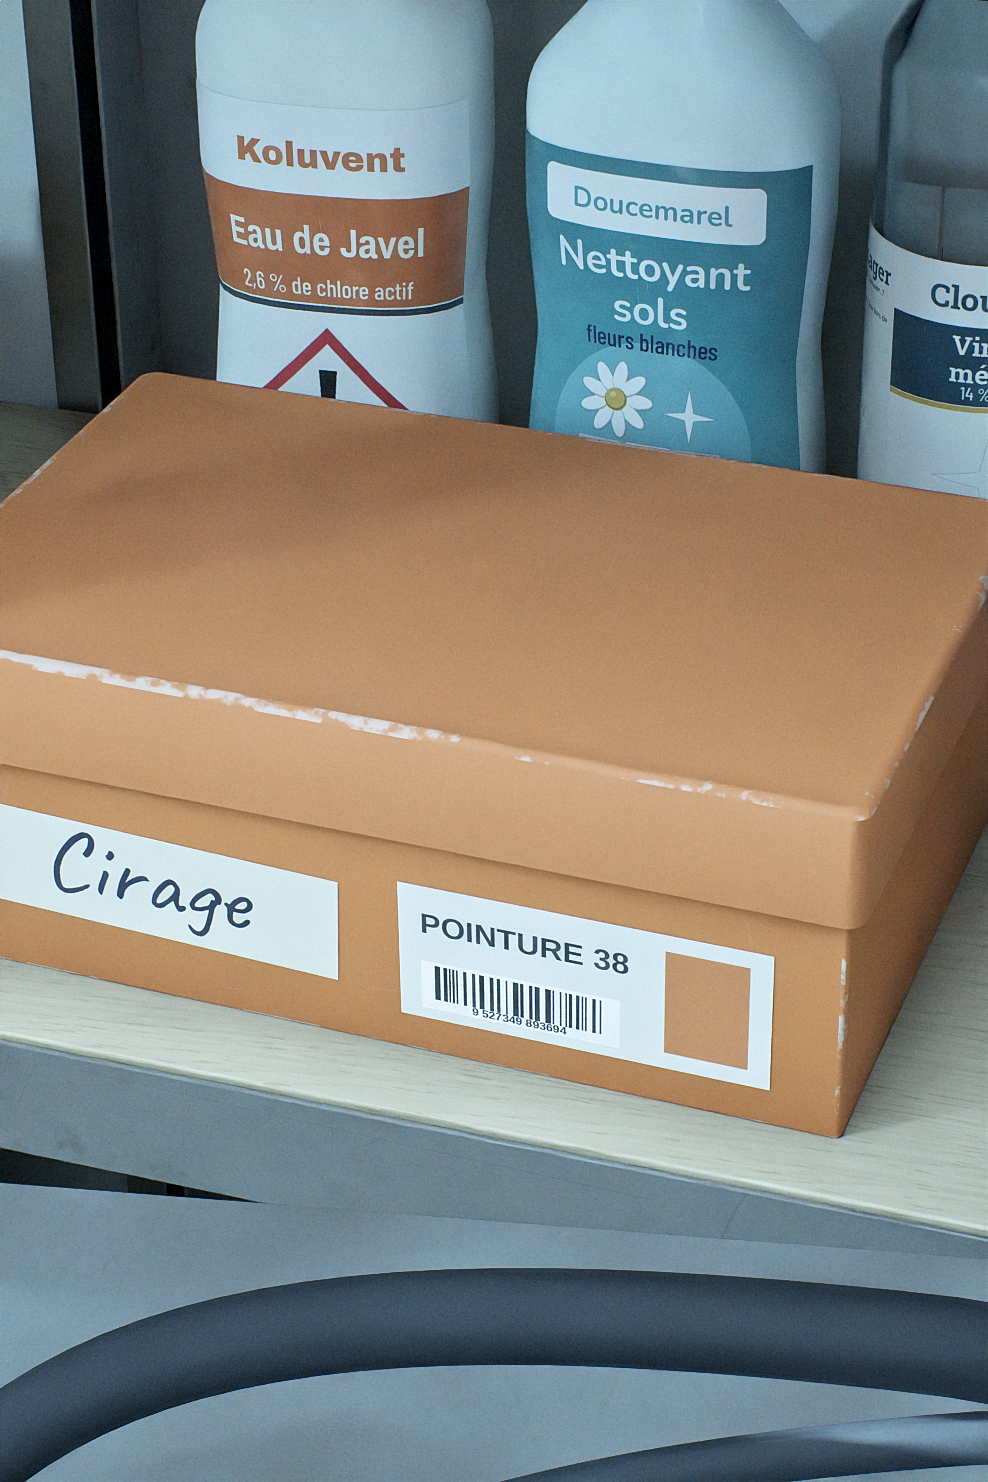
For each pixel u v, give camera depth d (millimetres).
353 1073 951
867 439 1121
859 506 1012
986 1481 414
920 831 954
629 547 991
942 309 1070
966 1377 242
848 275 1208
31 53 1257
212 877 955
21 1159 1572
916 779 912
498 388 1279
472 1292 254
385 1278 258
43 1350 437
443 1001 947
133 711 930
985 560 980
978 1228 890
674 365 1122
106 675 929
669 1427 423
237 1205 462
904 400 1095
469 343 1164
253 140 1120
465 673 928
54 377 1343
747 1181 908
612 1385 430
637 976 918
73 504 1020
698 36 1068
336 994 961
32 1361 435
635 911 907
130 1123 968
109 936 981
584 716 908
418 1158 939
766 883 882
